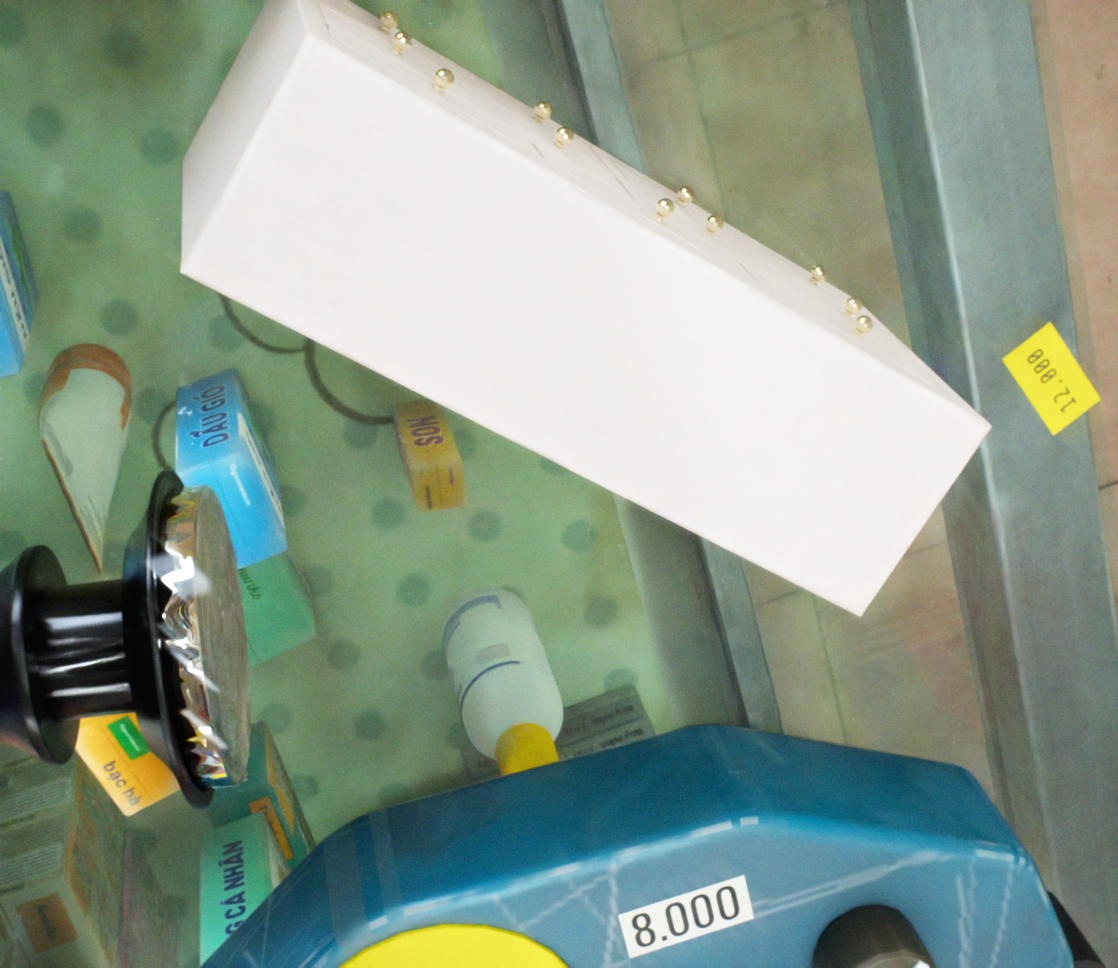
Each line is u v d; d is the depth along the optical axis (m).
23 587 0.301
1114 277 1.398
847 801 0.362
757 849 0.348
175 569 0.294
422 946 0.341
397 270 0.255
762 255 0.316
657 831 0.347
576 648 0.937
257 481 0.535
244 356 0.837
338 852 0.362
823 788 0.364
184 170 0.298
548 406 0.269
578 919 0.347
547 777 0.369
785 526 0.285
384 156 0.248
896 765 0.384
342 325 0.257
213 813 0.866
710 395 0.273
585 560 0.916
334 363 0.847
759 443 0.278
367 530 0.886
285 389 0.848
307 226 0.250
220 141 0.273
